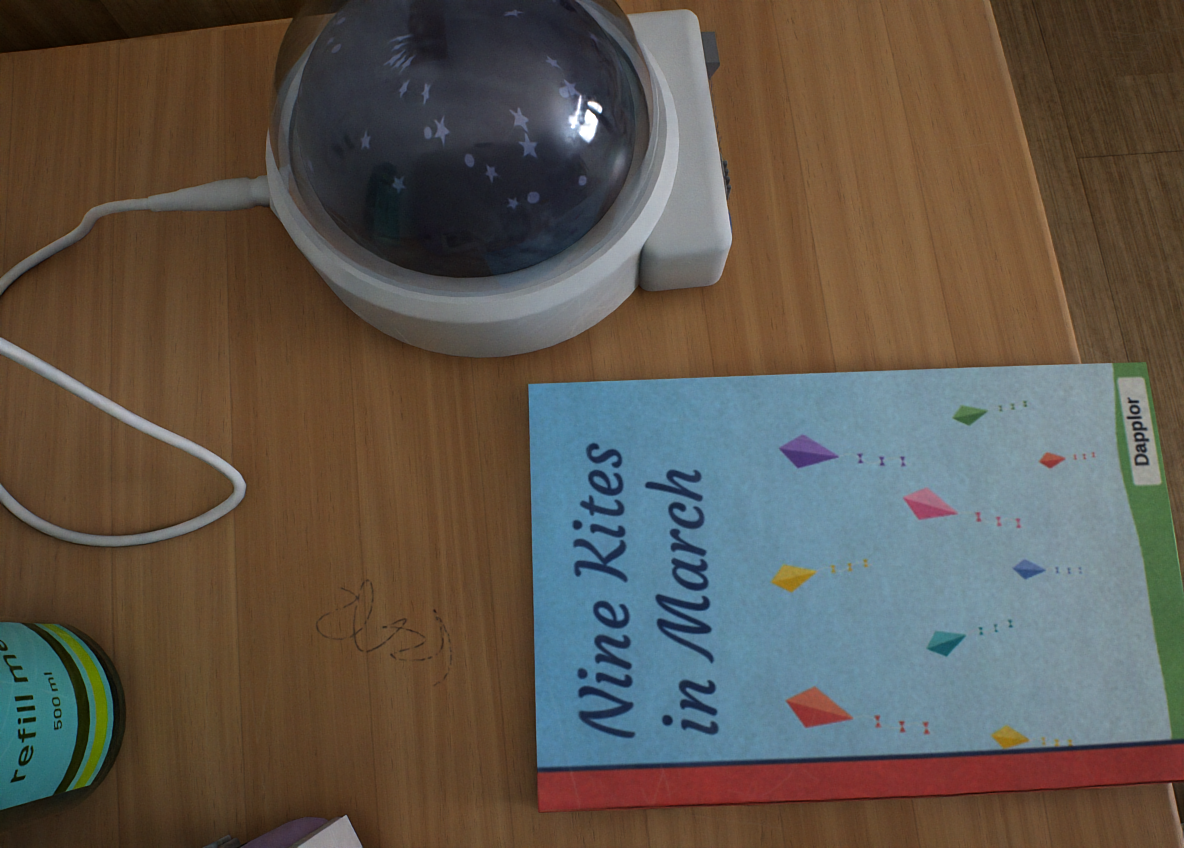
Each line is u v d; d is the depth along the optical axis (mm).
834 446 296
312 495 310
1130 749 276
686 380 301
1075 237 928
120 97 342
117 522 308
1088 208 934
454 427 314
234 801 289
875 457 295
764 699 280
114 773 291
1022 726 278
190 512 308
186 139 337
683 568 288
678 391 300
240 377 318
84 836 287
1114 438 296
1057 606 285
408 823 288
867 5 348
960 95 340
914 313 322
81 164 336
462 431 314
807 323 321
